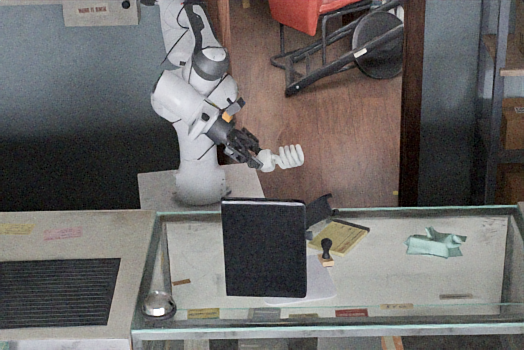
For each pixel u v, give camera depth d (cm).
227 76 306.7
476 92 442.7
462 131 456.1
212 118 270.9
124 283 261.2
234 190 324.5
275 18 639.1
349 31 625.5
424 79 445.2
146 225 286.7
